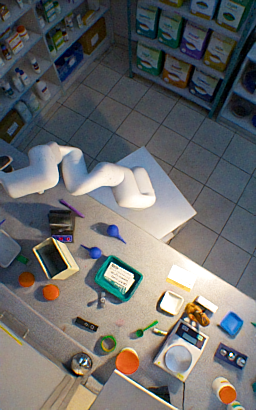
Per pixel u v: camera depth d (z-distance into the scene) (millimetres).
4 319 945
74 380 827
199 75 1999
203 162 2195
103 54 2560
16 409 870
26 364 760
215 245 2004
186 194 2123
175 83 2226
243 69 1687
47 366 832
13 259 1102
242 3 1290
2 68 1672
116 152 2244
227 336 1014
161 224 1316
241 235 2018
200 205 2094
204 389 960
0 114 1894
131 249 1124
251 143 2233
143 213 1335
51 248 1085
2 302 984
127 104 2376
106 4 2172
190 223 2057
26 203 1195
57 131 2322
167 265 1101
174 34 1767
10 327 916
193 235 2031
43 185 793
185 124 2300
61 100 2415
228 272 1945
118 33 2485
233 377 967
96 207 1179
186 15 1542
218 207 2085
